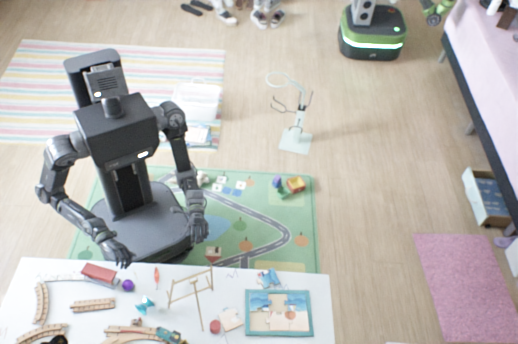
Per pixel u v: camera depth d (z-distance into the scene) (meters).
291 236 2.553
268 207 2.679
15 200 2.652
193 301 1.675
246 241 2.520
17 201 2.648
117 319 1.623
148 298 1.619
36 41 3.654
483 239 2.591
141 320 1.614
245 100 3.310
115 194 2.161
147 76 3.436
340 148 3.025
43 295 1.659
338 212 2.680
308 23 4.002
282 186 2.788
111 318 1.625
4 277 2.339
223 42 3.772
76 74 1.622
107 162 1.727
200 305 1.666
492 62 2.805
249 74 3.510
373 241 2.559
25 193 2.687
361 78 3.523
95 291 1.689
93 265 1.671
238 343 1.583
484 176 2.836
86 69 1.628
